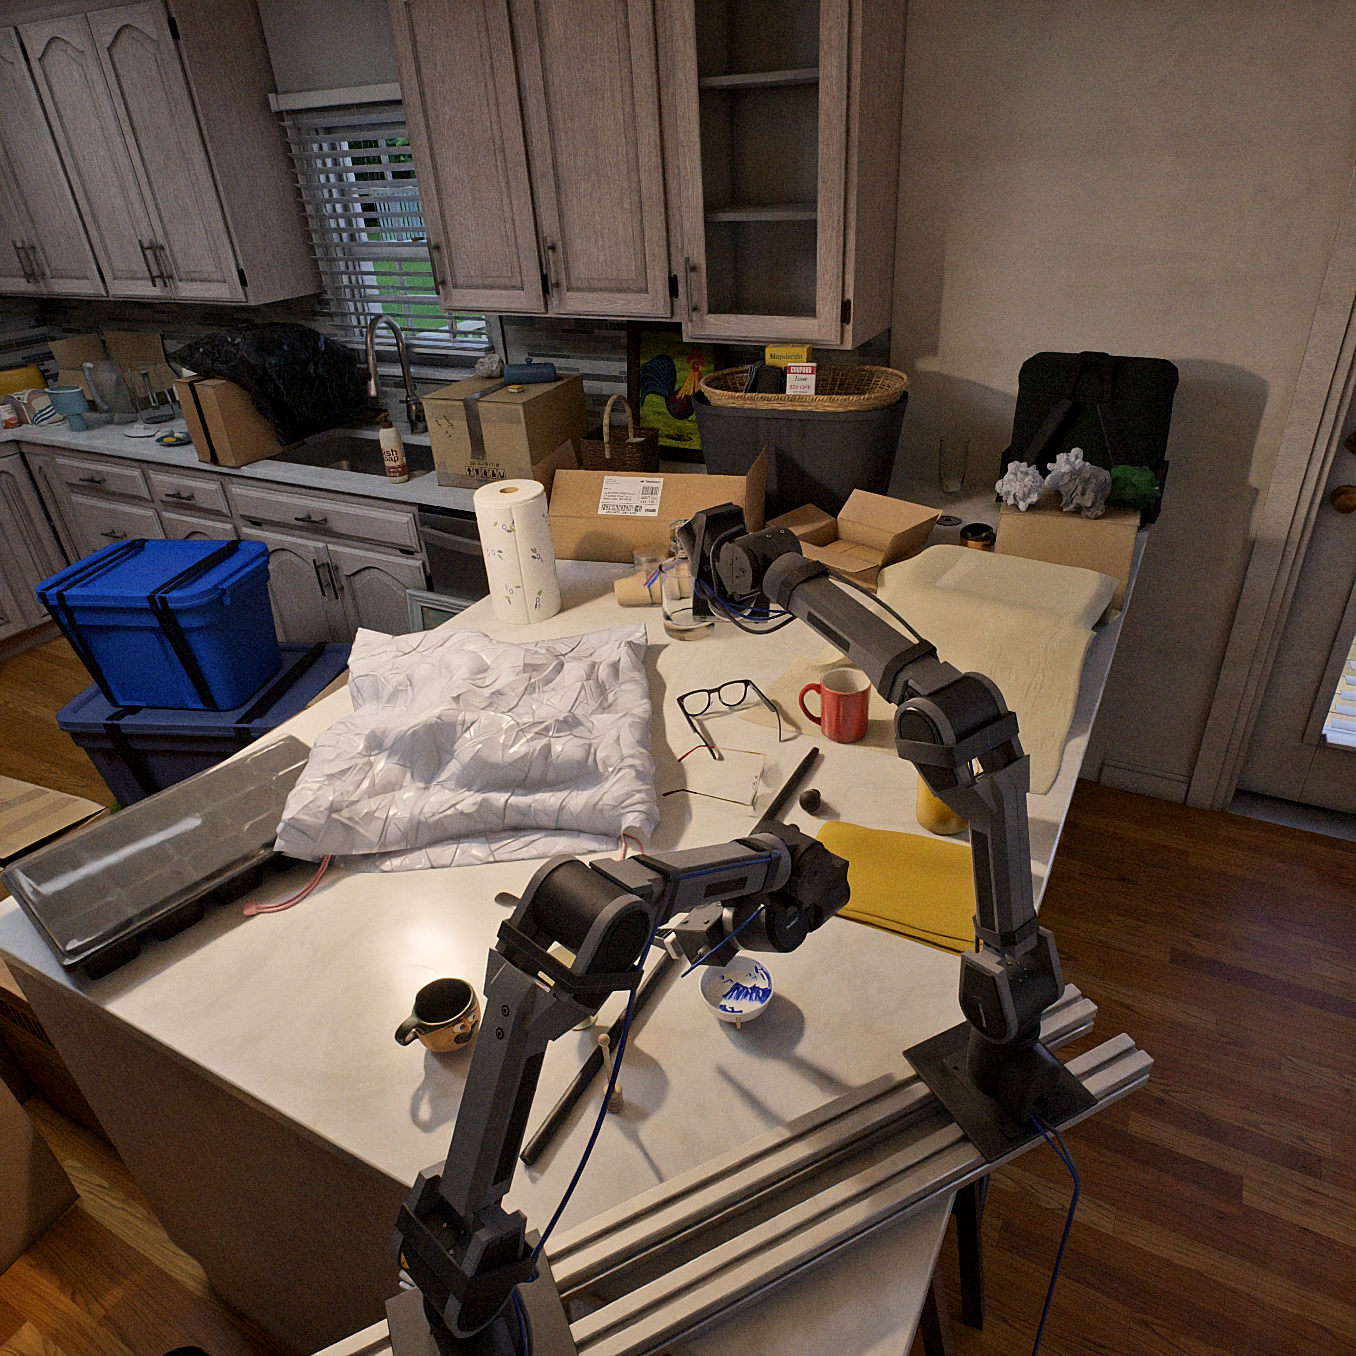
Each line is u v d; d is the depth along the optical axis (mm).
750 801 1413
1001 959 859
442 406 2730
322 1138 992
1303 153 1975
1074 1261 1690
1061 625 1569
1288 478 2251
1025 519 1900
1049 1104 912
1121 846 2633
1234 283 2137
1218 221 2098
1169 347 2258
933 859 1281
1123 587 1883
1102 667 1737
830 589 928
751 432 2310
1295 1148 1850
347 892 1314
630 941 681
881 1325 806
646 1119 986
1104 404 2153
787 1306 823
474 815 1385
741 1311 821
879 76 2118
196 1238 1579
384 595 3130
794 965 1157
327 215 3224
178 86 2905
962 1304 1588
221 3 2924
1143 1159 1847
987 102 2202
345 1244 1179
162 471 3442
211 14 2904
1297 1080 1977
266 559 2743
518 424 2661
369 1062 1066
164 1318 1687
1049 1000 884
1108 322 2295
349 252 3386
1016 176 2244
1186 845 2622
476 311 2790
